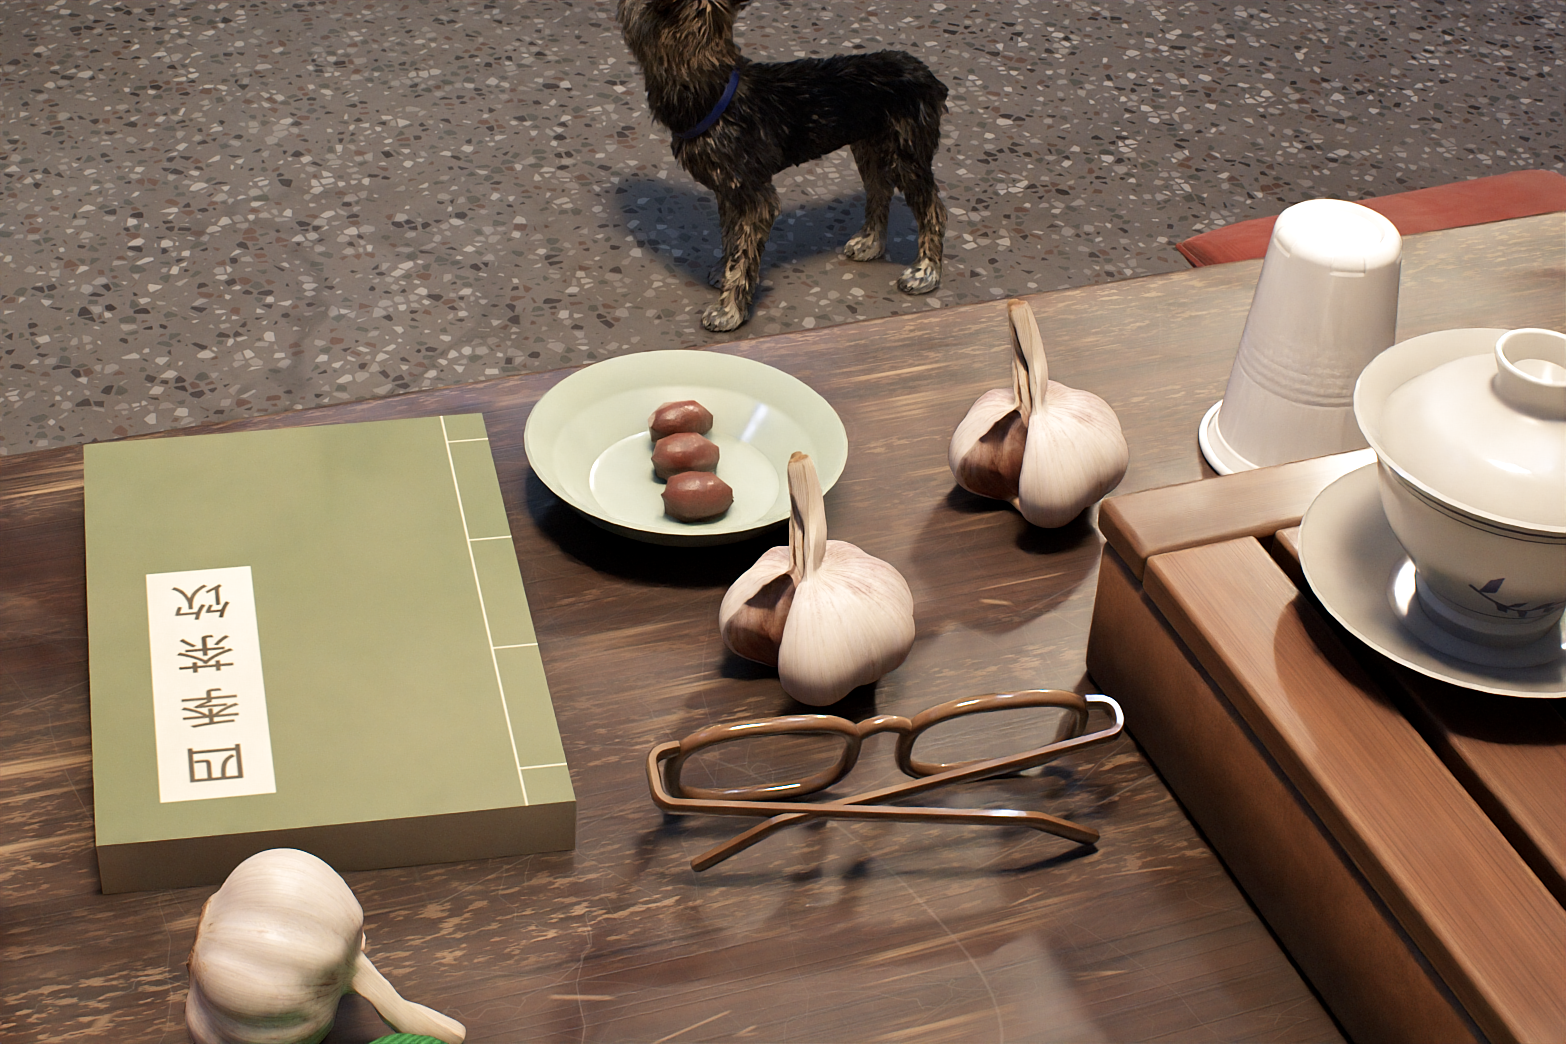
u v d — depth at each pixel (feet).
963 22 9.378
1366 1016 2.236
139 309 7.585
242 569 2.672
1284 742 2.312
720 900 2.399
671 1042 2.251
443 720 2.497
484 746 2.470
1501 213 5.071
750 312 7.718
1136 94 8.982
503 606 2.644
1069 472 2.808
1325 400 2.897
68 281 7.694
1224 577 2.495
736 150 7.305
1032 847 2.474
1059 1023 2.288
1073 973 2.339
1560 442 2.276
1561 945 2.098
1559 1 9.827
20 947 2.298
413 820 2.388
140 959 2.297
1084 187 8.426
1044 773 2.562
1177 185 8.468
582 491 2.868
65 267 7.758
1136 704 2.582
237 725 2.475
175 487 2.782
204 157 8.338
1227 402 2.996
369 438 2.873
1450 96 9.103
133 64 8.848
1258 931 2.390
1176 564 2.509
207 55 8.922
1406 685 2.374
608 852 2.444
